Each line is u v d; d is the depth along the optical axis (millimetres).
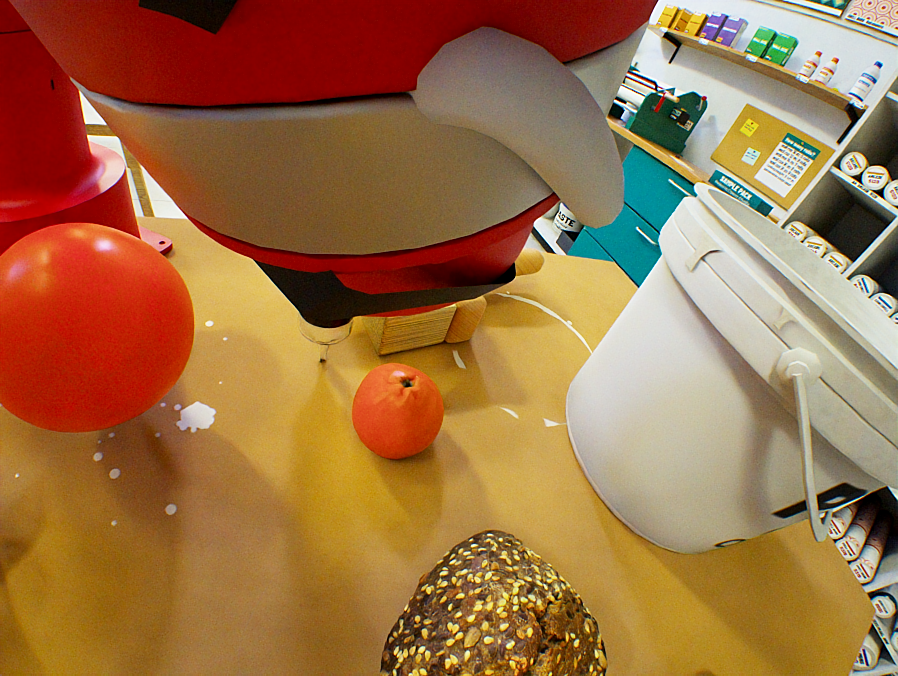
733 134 1688
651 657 174
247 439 198
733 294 149
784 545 265
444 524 202
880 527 964
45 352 100
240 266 294
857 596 241
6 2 101
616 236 1807
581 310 429
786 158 1460
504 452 252
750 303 141
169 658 114
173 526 152
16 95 129
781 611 215
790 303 131
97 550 130
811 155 1354
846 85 1173
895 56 969
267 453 197
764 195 1585
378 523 191
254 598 145
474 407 272
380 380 205
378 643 149
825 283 252
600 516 238
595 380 260
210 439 190
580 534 223
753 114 1577
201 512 162
